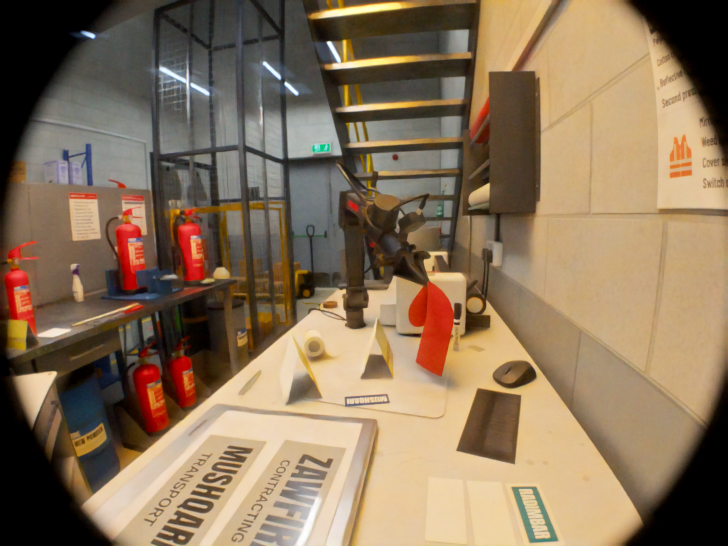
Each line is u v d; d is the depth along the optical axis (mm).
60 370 1151
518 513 365
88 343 1298
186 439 491
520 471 438
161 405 1786
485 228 1554
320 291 5907
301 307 4830
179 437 495
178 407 1926
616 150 457
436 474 445
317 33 1705
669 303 348
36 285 1559
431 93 5168
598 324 522
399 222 688
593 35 481
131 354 2576
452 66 1826
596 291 532
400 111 2116
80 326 1283
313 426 532
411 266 681
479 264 1721
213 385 2409
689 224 312
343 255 1728
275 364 825
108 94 4030
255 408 588
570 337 632
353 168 2671
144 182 4842
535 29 713
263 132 3147
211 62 3570
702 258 292
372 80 2026
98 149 3977
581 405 568
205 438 494
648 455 359
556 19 621
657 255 372
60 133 3373
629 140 420
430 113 2163
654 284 378
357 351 891
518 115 815
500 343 925
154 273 1897
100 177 4046
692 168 296
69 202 1763
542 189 792
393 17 1608
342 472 427
